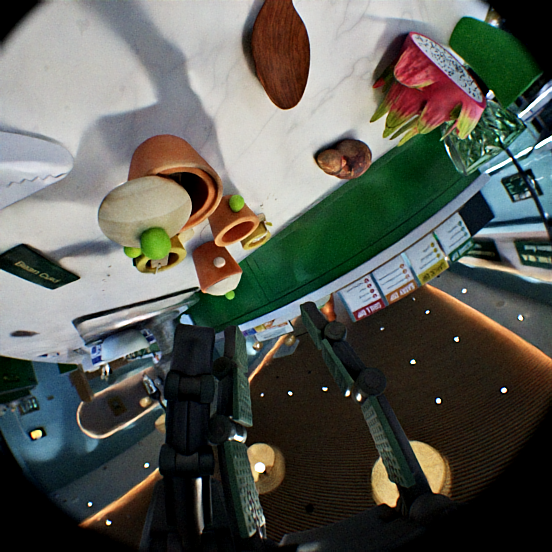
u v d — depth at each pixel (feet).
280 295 1.332
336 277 1.102
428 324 6.750
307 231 1.200
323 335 0.322
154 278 0.813
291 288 1.281
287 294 1.301
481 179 0.480
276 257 1.337
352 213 1.027
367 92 0.333
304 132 0.429
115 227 0.170
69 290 0.395
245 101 0.262
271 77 0.211
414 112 0.255
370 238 0.973
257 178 0.547
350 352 0.256
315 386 8.618
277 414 7.400
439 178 0.682
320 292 1.133
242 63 0.182
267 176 0.565
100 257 0.401
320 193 1.013
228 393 0.227
